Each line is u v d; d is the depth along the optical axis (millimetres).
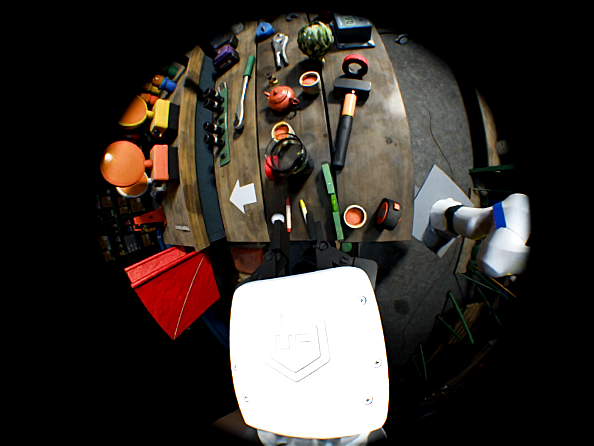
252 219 470
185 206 415
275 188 414
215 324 2099
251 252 1174
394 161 303
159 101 231
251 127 368
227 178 449
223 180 457
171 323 407
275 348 55
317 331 58
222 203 489
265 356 53
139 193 370
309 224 123
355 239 397
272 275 100
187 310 521
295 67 266
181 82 297
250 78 304
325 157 349
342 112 279
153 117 250
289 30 196
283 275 122
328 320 60
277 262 116
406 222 341
